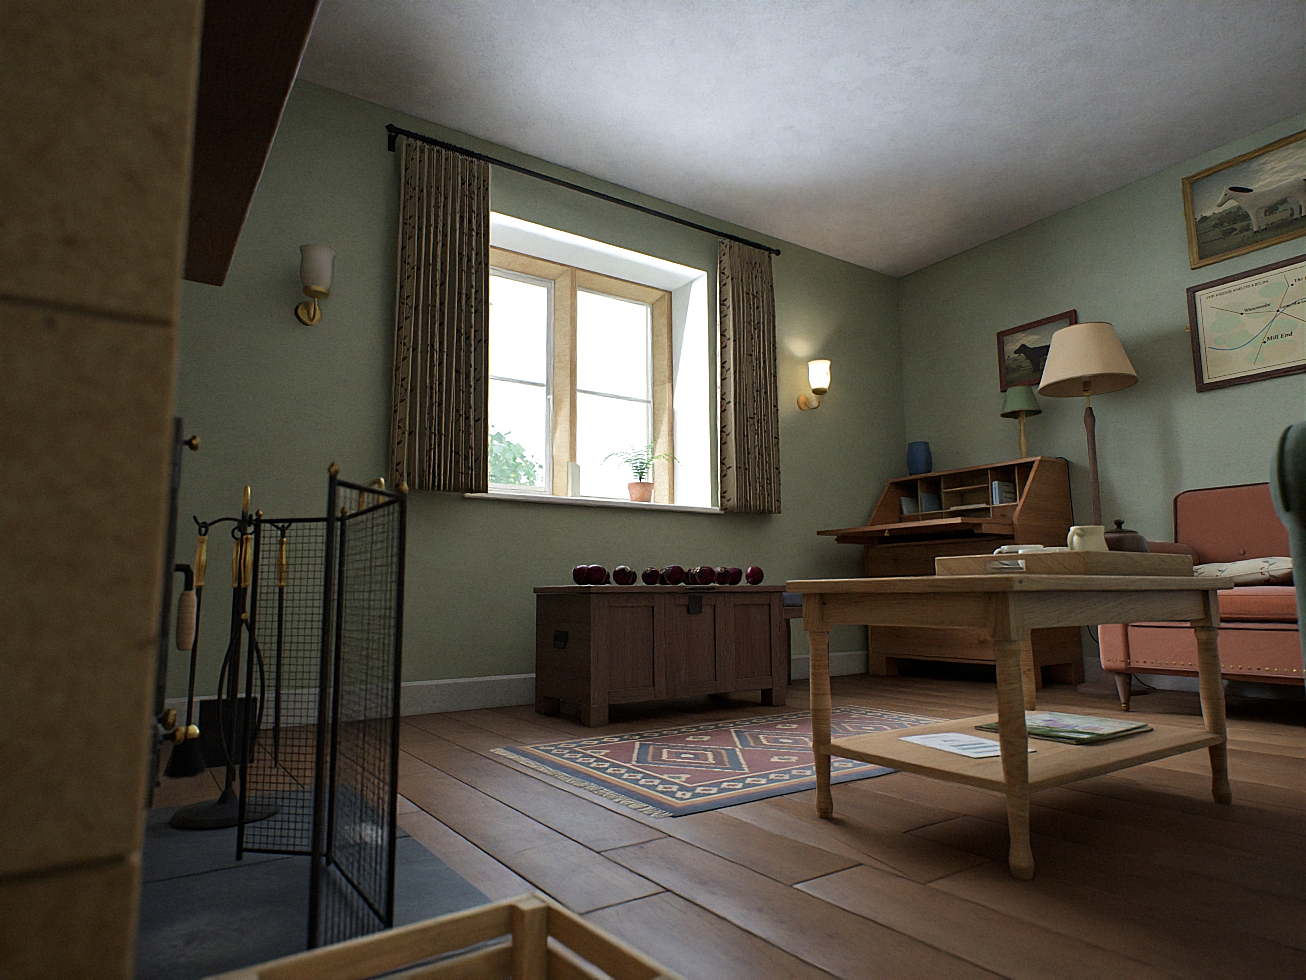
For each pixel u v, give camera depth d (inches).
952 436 175.32
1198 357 134.96
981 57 112.32
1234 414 130.85
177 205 16.83
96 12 16.38
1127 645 110.83
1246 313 129.94
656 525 142.60
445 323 118.52
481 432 120.29
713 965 36.39
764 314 157.21
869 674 165.72
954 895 44.63
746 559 153.79
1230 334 131.64
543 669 113.96
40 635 14.61
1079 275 154.02
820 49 110.39
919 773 53.15
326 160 116.41
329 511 35.08
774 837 55.42
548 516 130.49
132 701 15.28
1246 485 123.23
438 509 120.06
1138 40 109.11
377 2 100.97
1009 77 116.74
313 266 106.97
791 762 78.42
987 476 166.07
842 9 102.86
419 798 66.95
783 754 82.40
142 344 16.05
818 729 60.84
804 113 125.07
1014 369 163.70
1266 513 119.68
